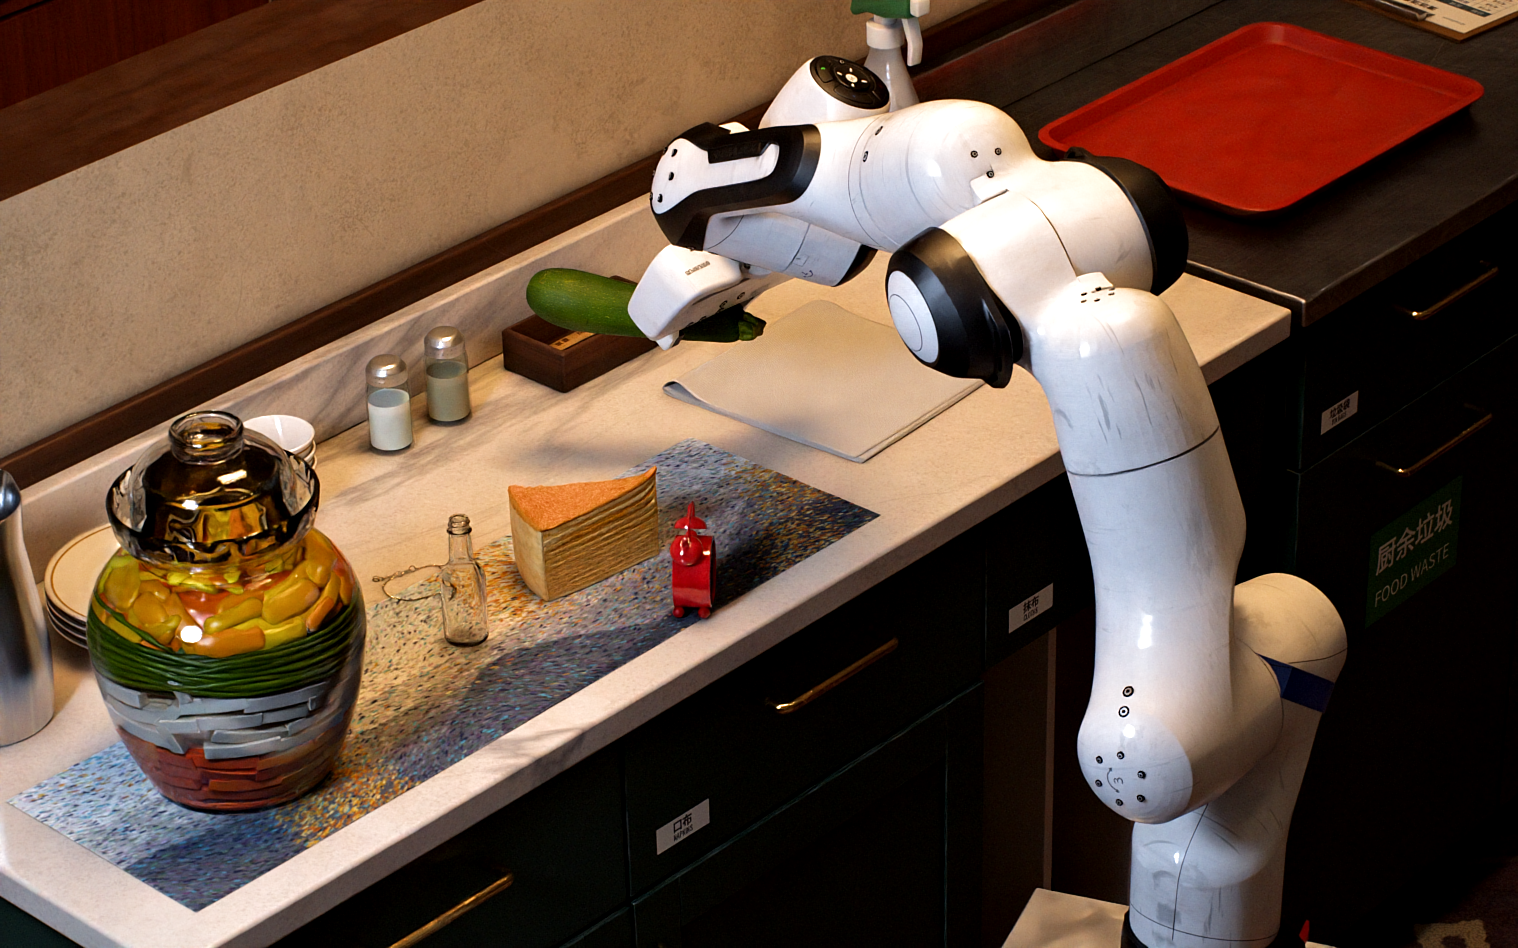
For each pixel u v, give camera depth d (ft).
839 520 10.632
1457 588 13.233
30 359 10.280
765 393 11.276
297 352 10.983
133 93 10.635
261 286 10.856
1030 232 8.649
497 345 11.534
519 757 9.622
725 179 9.580
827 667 10.520
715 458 10.958
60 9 15.855
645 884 10.204
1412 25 13.689
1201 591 8.583
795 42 12.312
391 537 10.606
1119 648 8.634
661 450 11.013
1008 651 11.183
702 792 10.266
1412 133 12.683
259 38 10.962
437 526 10.655
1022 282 8.608
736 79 12.148
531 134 11.508
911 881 11.183
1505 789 14.051
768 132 9.446
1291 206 12.303
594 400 11.290
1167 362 8.503
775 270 9.953
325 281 11.045
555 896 9.925
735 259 9.934
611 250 11.791
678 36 11.872
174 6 16.331
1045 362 8.598
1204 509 8.570
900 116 9.056
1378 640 12.908
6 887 9.239
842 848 10.856
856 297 11.848
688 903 10.359
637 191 11.887
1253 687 8.673
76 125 10.450
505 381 11.408
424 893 9.519
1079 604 11.395
